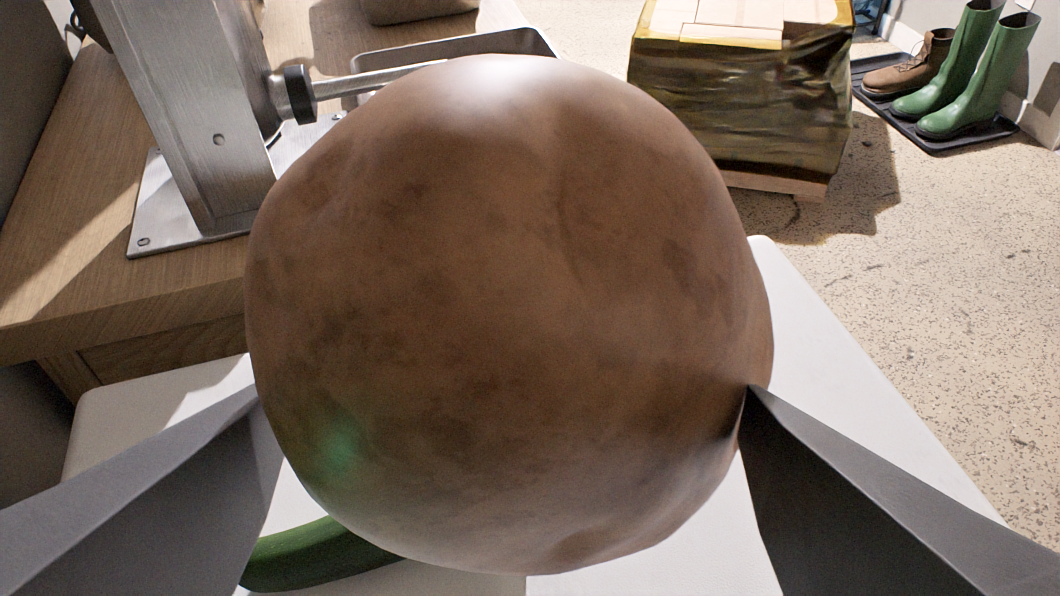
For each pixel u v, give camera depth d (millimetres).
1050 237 1905
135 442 510
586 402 73
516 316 67
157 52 530
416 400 68
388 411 68
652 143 80
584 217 72
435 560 89
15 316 570
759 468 99
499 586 422
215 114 576
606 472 81
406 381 67
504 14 952
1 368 626
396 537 82
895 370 1605
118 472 74
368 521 80
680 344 79
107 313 581
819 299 583
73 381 671
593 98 79
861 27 2892
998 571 61
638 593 414
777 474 93
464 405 69
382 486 74
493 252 66
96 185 704
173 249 620
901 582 68
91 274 604
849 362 531
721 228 87
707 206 84
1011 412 1505
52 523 64
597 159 74
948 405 1528
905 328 1694
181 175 587
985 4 2201
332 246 69
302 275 71
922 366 1609
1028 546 65
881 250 1900
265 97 615
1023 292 1760
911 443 477
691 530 441
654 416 80
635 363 74
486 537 83
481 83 74
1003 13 2266
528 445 73
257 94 605
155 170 706
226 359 567
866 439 482
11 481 601
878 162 2194
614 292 72
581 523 88
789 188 2050
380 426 69
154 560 73
